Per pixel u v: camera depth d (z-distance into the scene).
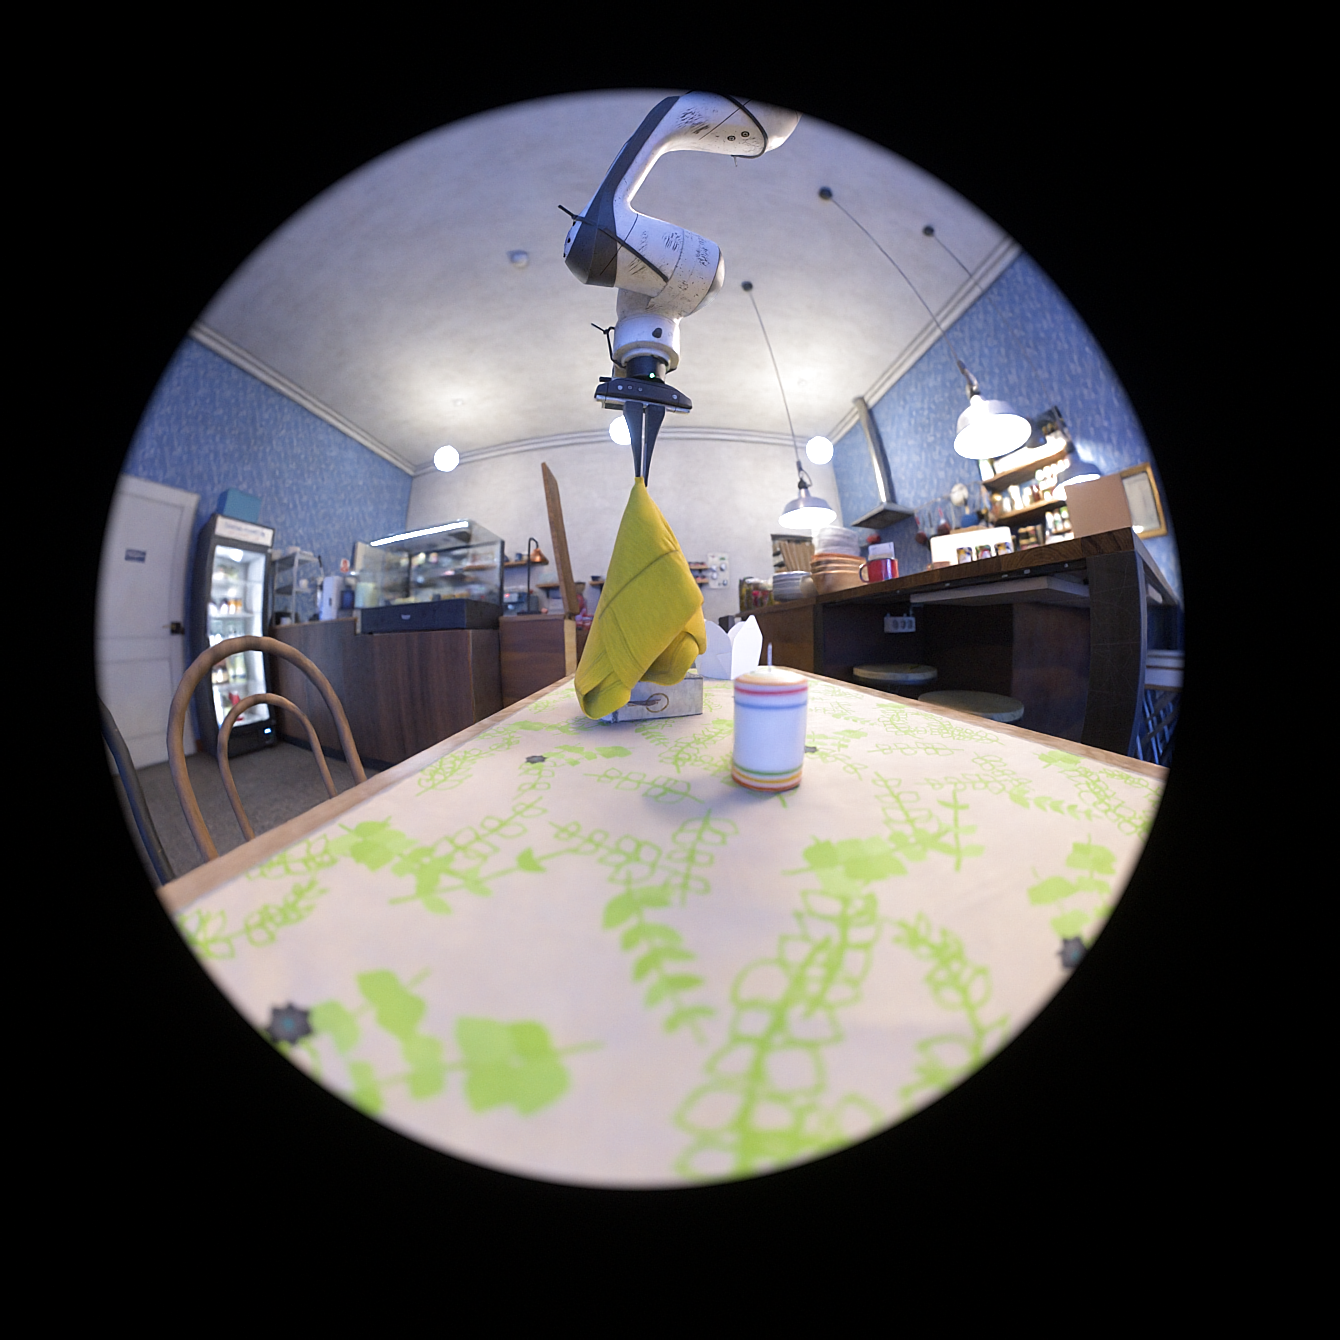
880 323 1.418
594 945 0.074
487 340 1.886
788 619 1.364
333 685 1.515
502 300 1.491
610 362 2.416
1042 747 0.118
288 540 1.899
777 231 0.886
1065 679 0.557
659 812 0.164
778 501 3.675
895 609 1.029
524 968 0.061
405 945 0.057
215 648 0.193
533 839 0.135
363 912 0.063
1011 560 0.299
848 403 2.648
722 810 0.162
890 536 2.708
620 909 0.092
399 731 1.499
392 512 3.511
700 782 0.200
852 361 1.993
